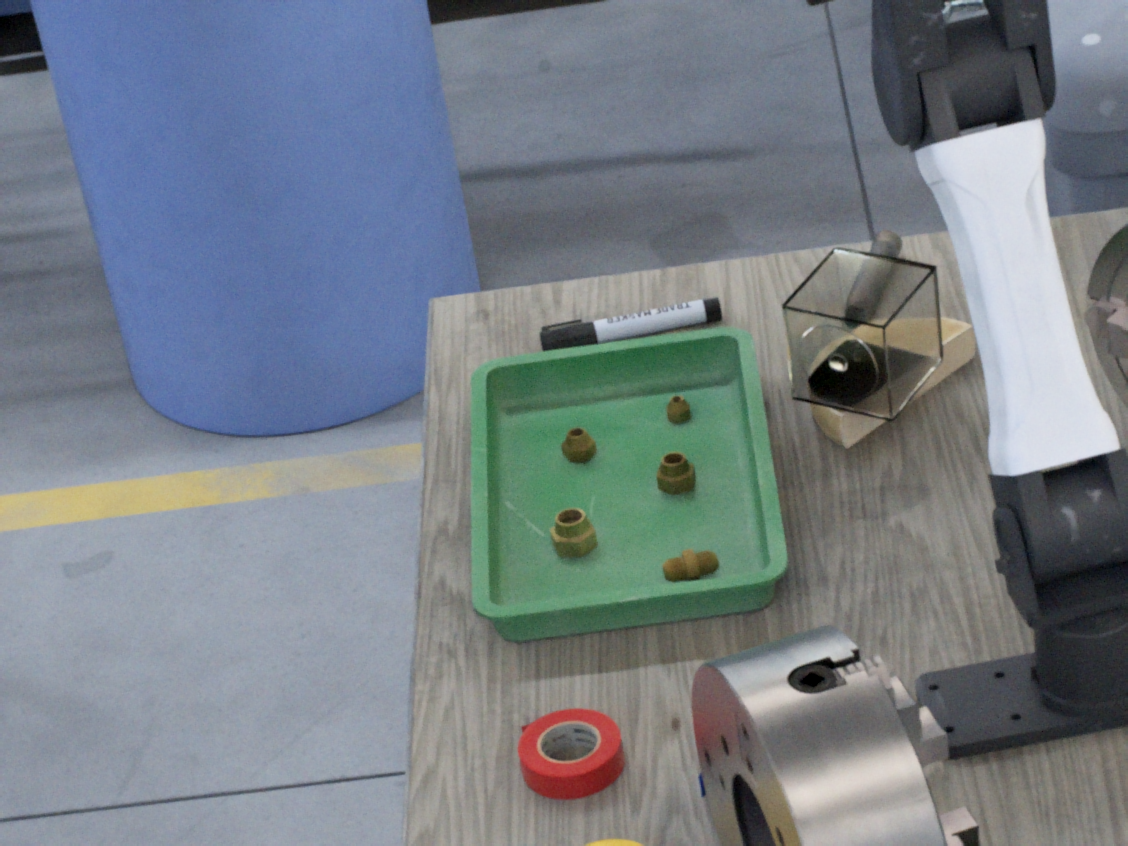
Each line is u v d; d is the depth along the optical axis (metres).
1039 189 1.662
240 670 3.193
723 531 1.917
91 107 3.379
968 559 1.861
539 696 1.811
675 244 3.804
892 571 1.863
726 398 2.045
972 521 1.894
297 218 3.402
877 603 1.838
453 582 1.921
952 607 1.824
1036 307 1.660
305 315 3.473
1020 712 1.717
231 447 3.561
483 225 3.918
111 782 3.067
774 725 1.452
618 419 2.043
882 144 3.942
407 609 3.240
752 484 1.949
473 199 3.980
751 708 1.462
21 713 3.187
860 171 3.903
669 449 2.004
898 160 3.900
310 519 3.411
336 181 3.398
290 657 3.199
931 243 2.183
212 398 3.556
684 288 2.181
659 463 1.992
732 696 1.481
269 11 3.261
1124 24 2.252
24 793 3.073
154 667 3.220
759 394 1.987
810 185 3.879
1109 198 2.311
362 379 3.542
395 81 3.410
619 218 3.881
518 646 1.855
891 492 1.933
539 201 3.949
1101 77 2.228
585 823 1.708
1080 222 2.177
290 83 3.313
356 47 3.342
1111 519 1.662
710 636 1.835
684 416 2.025
